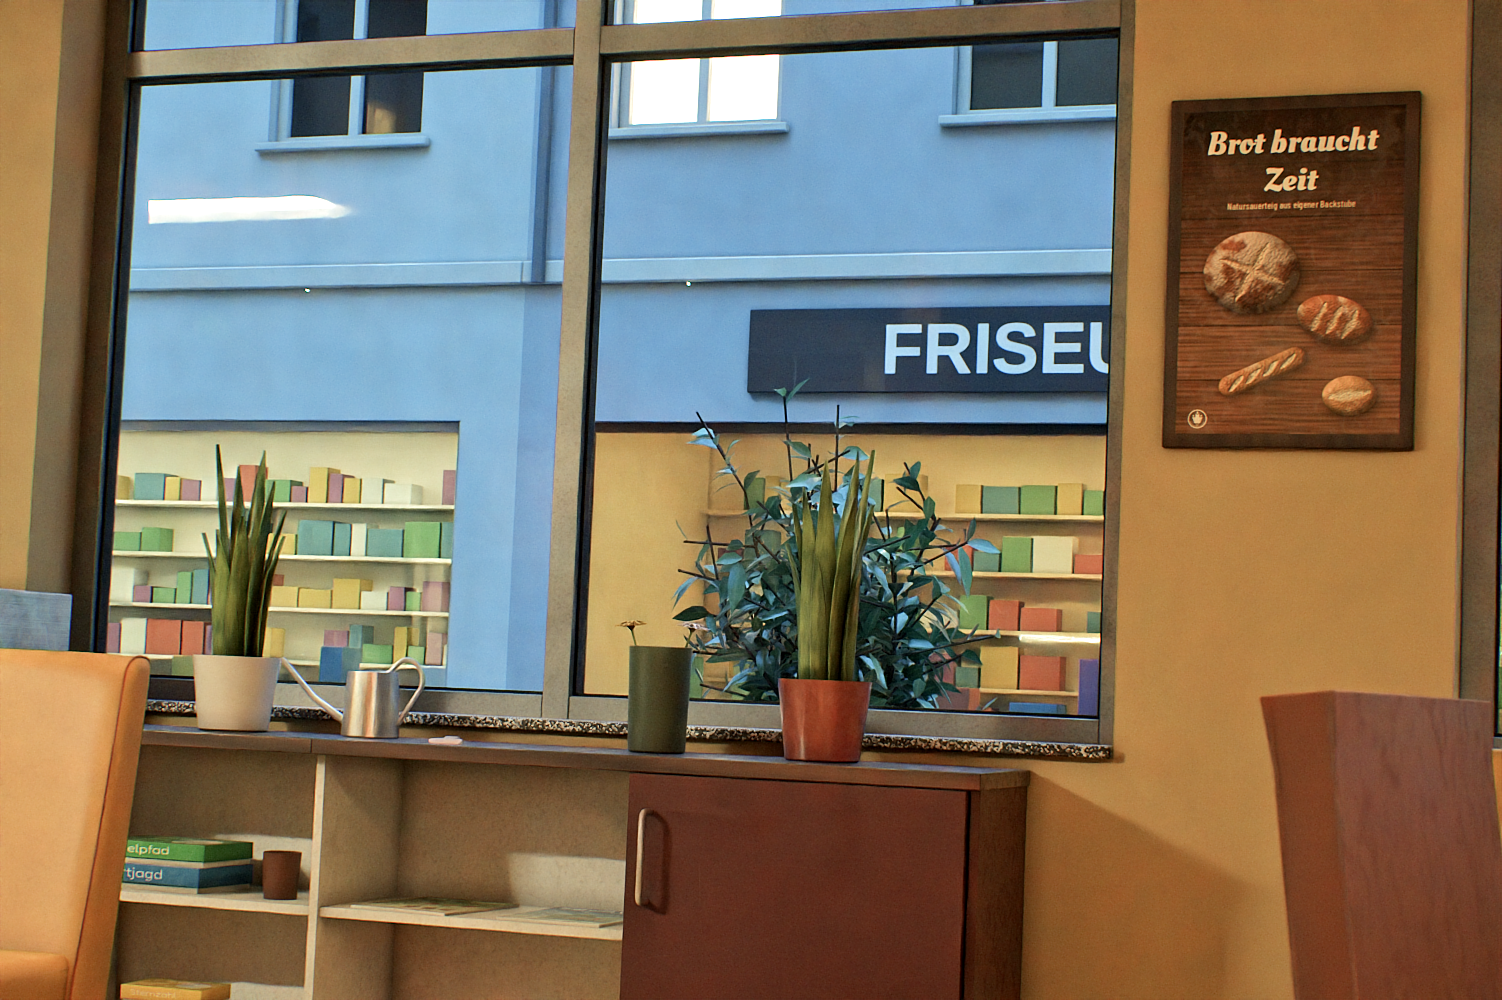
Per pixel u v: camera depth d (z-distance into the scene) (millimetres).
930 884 4266
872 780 4315
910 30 4986
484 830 4953
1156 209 4620
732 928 4379
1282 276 4510
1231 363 4527
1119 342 4785
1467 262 4574
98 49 5607
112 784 3278
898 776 4300
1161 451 4577
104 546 5540
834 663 4555
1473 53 4609
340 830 4780
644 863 4445
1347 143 4491
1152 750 4535
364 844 4871
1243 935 4451
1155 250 4614
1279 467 4503
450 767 4991
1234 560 4515
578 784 4894
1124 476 4596
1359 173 4480
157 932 5183
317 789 4721
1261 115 4548
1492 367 4549
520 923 4567
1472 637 4519
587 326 5172
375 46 5395
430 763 5006
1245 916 4453
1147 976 4502
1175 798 4513
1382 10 4513
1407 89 4485
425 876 4988
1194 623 4529
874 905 4296
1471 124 4599
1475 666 4512
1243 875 4460
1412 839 1529
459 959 4947
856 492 4655
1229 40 4602
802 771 4359
